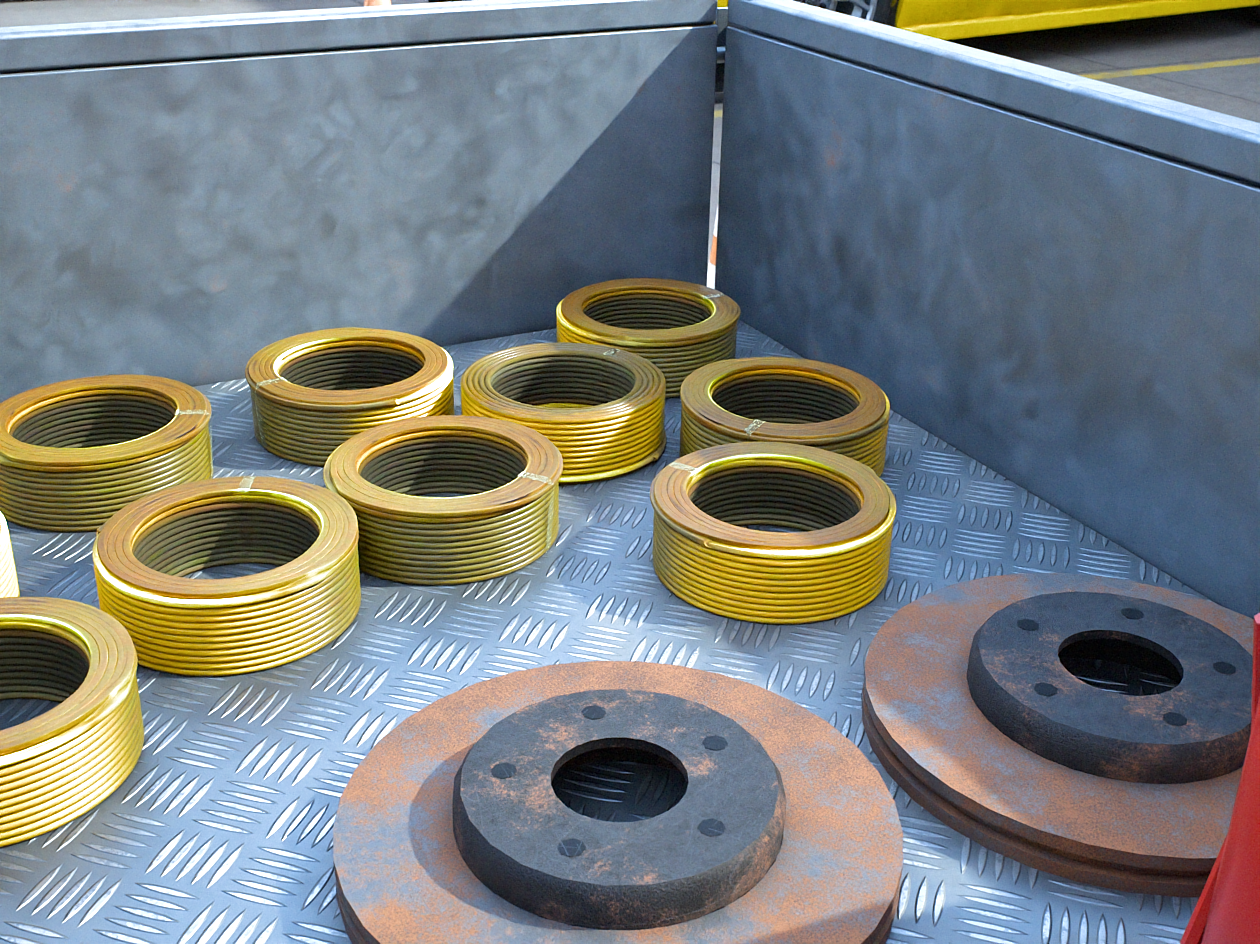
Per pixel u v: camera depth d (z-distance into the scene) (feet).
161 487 3.533
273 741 2.774
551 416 3.684
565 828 2.335
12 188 3.869
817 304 4.461
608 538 3.507
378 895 2.296
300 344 4.083
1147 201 3.266
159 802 2.610
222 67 3.996
